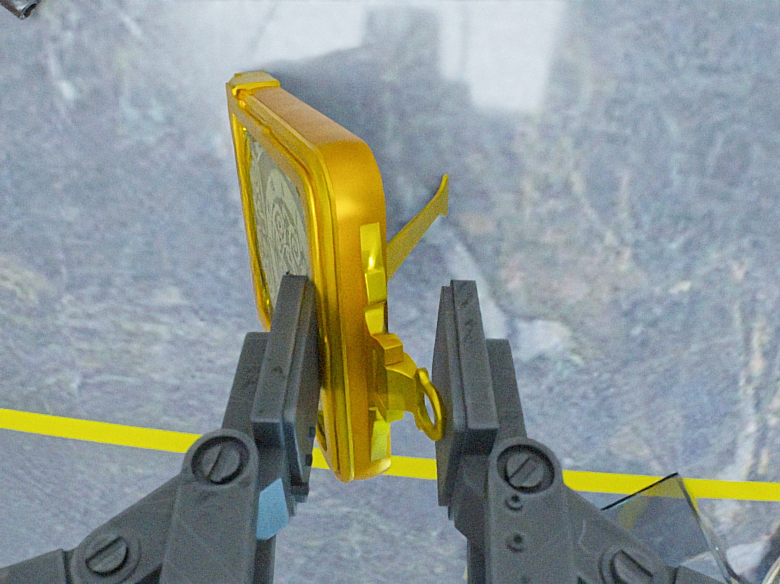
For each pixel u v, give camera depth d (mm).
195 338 256
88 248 236
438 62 197
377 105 205
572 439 280
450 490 110
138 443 289
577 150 211
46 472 304
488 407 97
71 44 196
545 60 195
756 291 237
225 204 225
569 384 263
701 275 234
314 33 193
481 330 111
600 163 213
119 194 224
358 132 210
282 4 189
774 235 224
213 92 204
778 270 232
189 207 226
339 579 340
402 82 201
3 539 337
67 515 321
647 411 270
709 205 219
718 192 216
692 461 286
